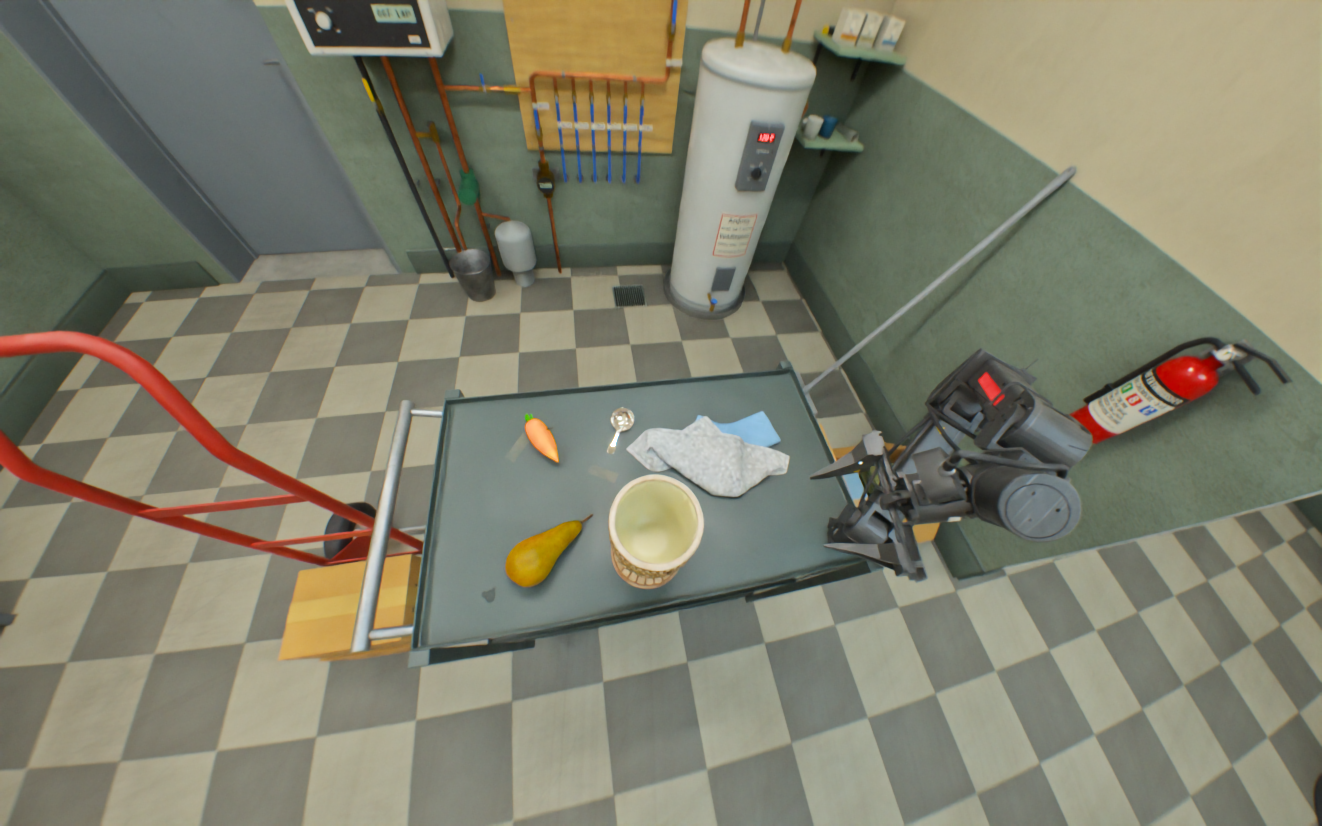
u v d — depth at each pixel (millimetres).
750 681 1266
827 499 730
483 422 739
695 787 1094
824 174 2131
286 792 967
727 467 712
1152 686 1362
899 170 1623
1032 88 1085
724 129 1433
